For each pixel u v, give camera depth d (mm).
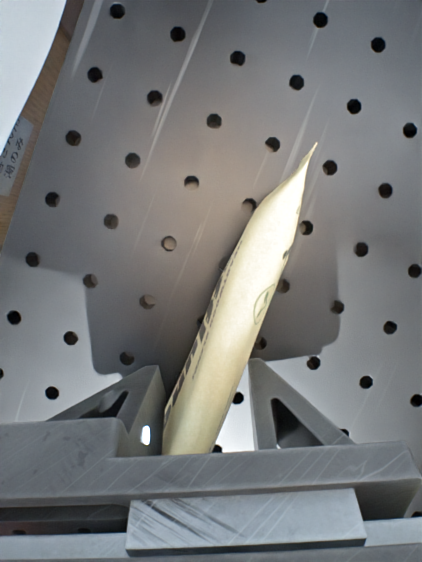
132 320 166
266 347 169
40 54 149
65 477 73
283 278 165
